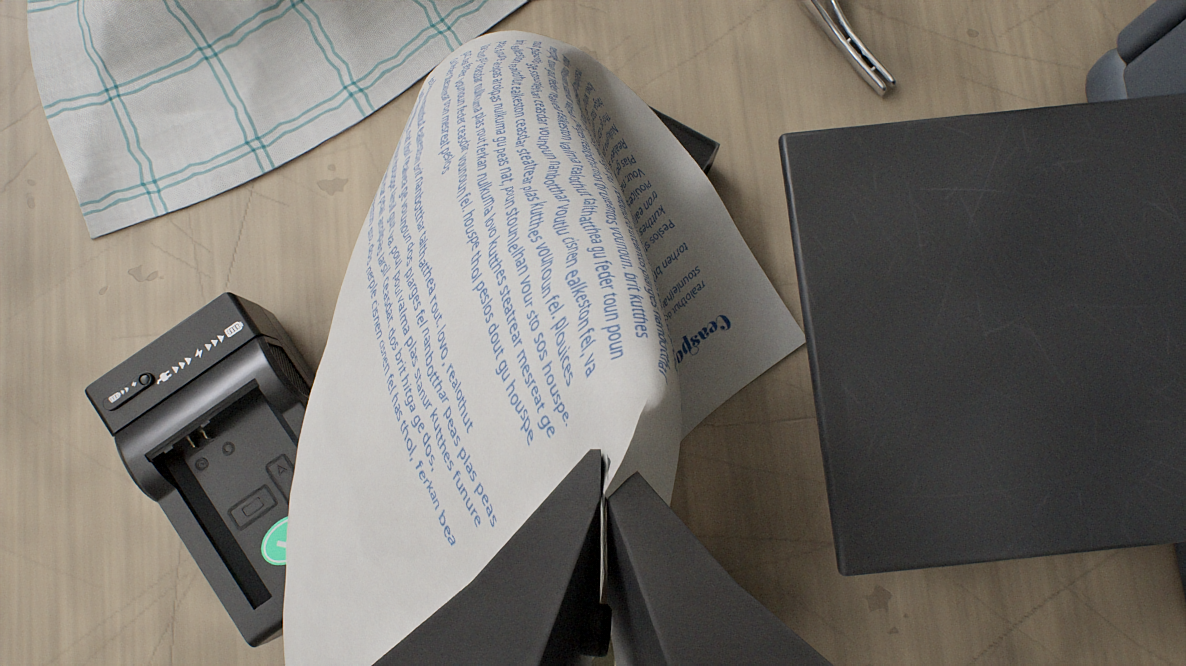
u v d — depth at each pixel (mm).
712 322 302
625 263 159
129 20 315
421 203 209
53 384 310
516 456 154
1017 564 297
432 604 180
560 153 200
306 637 221
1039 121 250
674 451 131
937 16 326
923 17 326
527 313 160
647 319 144
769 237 315
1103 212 246
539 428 149
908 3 327
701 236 296
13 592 300
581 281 156
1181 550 286
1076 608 294
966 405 238
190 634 297
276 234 317
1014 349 240
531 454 151
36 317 314
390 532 191
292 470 275
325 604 212
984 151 249
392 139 322
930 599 295
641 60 325
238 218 318
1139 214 245
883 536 233
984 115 251
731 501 301
